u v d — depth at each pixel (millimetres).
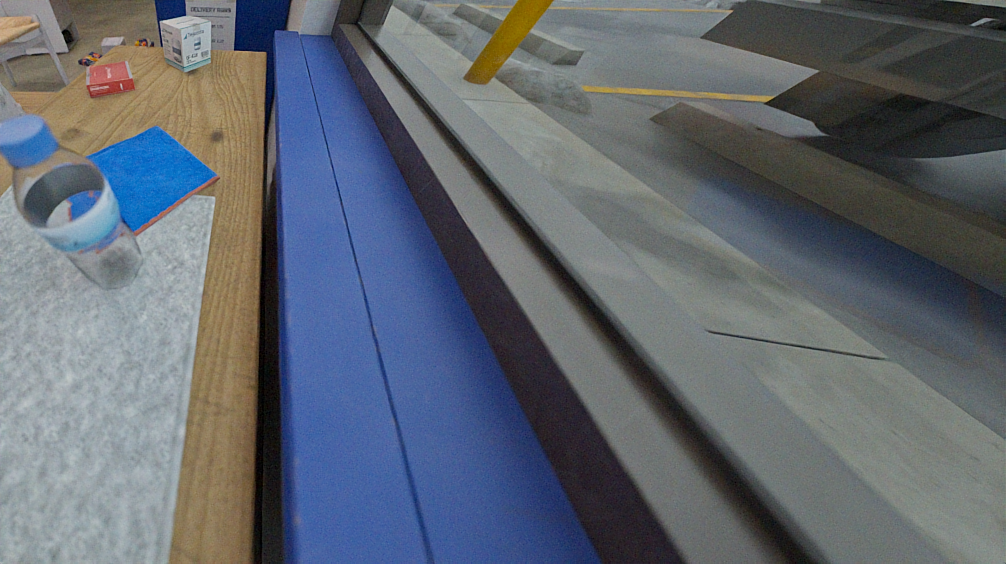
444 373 184
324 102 457
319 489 148
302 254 251
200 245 314
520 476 150
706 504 118
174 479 183
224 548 165
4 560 161
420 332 203
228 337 248
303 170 335
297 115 429
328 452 158
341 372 186
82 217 175
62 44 2614
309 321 209
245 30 1113
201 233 326
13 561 160
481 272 209
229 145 459
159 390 218
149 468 187
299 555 133
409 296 222
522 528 137
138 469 187
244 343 244
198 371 229
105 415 207
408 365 188
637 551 119
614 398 144
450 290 225
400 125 342
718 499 119
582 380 150
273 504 450
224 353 239
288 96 475
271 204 937
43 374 227
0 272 294
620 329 161
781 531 109
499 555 132
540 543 134
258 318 260
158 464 188
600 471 133
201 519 173
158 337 246
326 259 247
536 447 158
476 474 151
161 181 383
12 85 2175
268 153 1275
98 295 274
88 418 206
